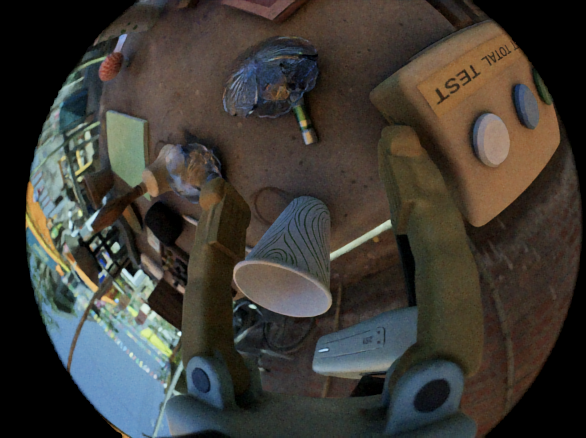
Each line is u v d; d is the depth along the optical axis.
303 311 0.144
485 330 0.423
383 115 0.113
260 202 0.213
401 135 0.054
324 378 1.012
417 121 0.054
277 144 0.164
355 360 0.170
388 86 0.054
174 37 0.077
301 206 0.169
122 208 0.125
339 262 1.478
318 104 0.131
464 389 0.274
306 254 0.116
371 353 0.156
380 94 0.073
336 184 0.177
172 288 0.630
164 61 0.101
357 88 0.114
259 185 0.198
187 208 0.256
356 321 1.263
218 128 0.162
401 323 0.159
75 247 0.157
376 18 0.061
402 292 1.118
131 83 0.113
